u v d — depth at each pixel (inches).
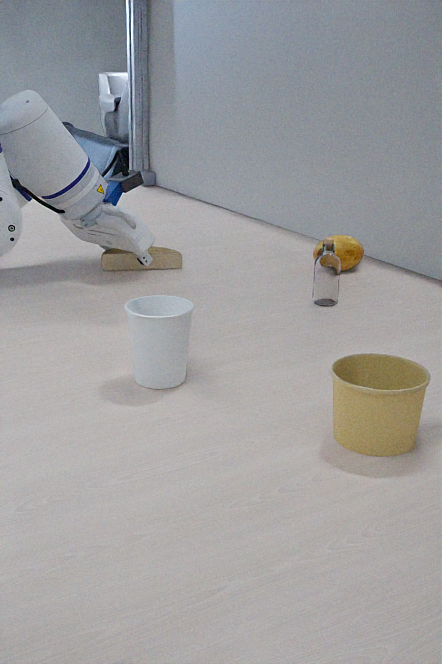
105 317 46.79
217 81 74.00
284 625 22.67
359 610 23.32
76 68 149.26
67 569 24.86
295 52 64.01
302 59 63.44
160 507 28.19
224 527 27.12
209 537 26.57
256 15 67.49
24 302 49.10
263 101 68.61
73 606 23.27
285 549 26.02
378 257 59.82
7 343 42.64
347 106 59.99
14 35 141.83
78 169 50.71
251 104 70.13
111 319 46.48
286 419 34.80
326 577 24.71
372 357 34.15
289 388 37.86
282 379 38.83
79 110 151.88
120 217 51.65
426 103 53.54
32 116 48.07
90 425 33.95
